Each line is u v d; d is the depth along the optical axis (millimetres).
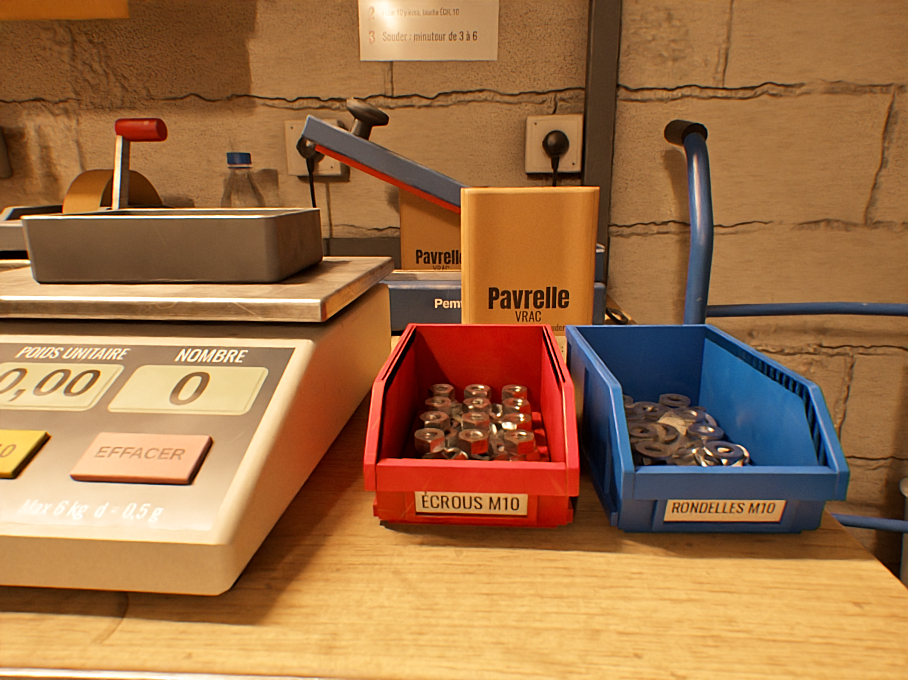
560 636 237
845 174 907
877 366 978
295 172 921
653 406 405
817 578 271
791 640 235
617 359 430
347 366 407
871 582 268
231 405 302
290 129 905
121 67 938
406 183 684
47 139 975
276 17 904
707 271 695
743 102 891
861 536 1056
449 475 288
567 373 322
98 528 249
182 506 254
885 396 990
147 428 293
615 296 977
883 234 925
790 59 872
